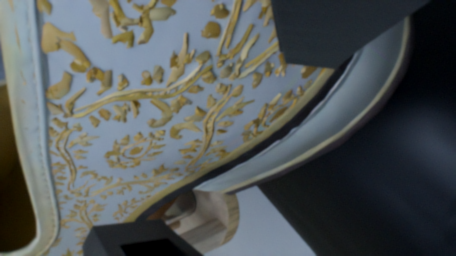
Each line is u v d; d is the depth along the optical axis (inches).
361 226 6.74
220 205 17.82
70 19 2.51
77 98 2.96
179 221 19.85
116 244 3.27
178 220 19.83
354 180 6.61
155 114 3.21
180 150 3.78
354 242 7.01
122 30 2.58
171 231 3.71
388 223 6.31
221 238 17.77
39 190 4.28
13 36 2.56
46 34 2.55
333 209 7.15
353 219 6.83
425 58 5.90
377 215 6.43
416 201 5.93
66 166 3.88
